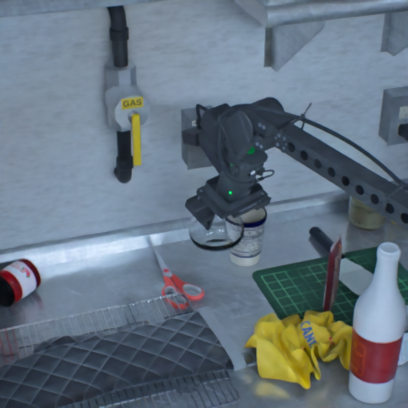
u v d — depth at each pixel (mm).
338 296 1674
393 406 1431
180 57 1666
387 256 1305
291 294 1679
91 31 1583
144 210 1812
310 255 1796
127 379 1426
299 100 1803
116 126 1623
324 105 1829
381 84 1851
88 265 1762
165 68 1667
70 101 1637
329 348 1491
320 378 1485
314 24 1516
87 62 1610
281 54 1674
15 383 1413
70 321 1611
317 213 1924
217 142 1387
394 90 1851
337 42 1764
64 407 1388
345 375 1492
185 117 1699
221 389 1436
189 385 1469
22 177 1682
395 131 1864
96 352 1473
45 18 1543
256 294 1683
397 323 1346
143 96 1558
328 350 1492
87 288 1697
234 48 1695
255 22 1682
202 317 1565
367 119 1884
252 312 1636
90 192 1748
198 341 1504
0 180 1670
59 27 1560
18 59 1564
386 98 1851
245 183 1443
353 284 1683
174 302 1642
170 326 1540
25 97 1604
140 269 1751
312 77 1786
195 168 1745
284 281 1714
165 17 1616
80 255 1774
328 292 1573
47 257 1751
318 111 1832
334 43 1763
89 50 1599
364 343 1373
